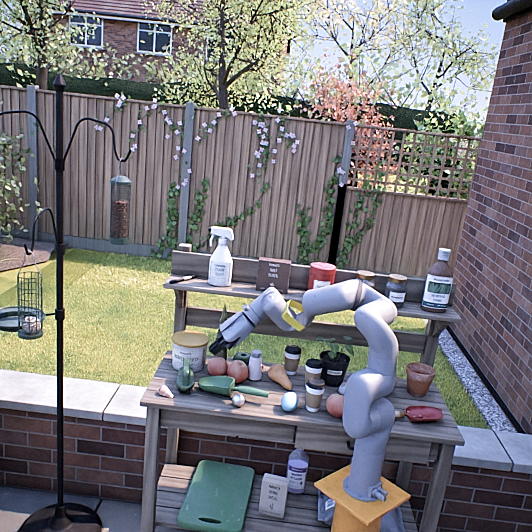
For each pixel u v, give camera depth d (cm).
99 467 255.5
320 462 248.0
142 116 638.1
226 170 649.6
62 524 232.5
